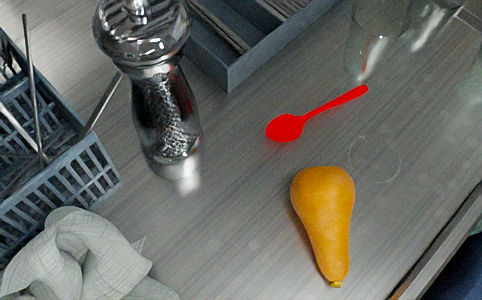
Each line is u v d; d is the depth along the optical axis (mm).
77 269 406
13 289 378
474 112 554
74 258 457
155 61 307
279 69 577
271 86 566
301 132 530
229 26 603
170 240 476
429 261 453
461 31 613
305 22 586
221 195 500
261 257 470
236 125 540
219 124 540
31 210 488
